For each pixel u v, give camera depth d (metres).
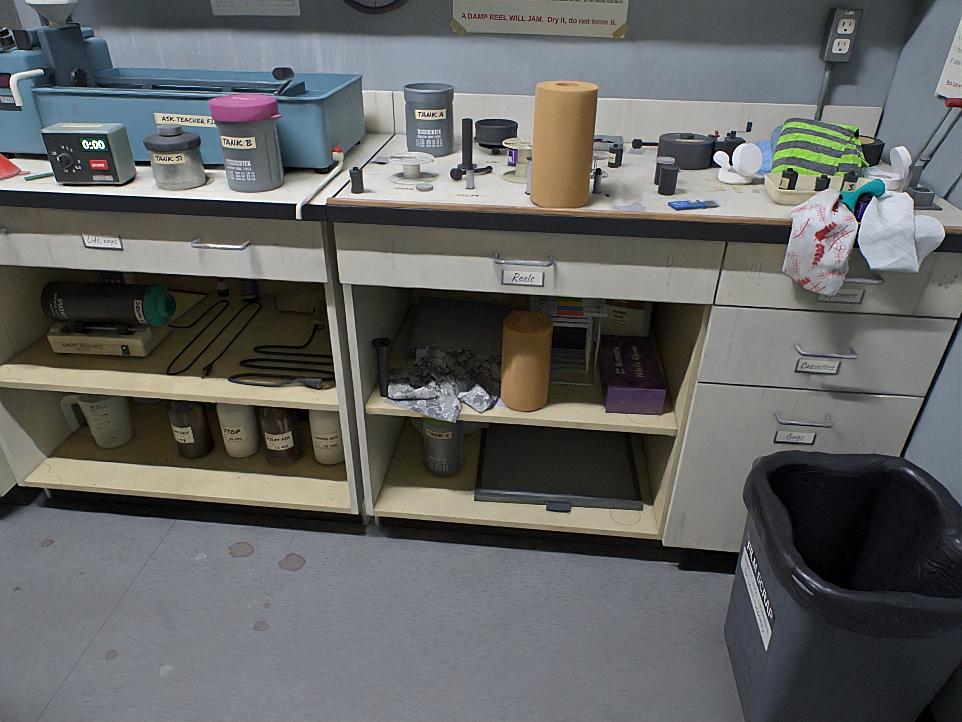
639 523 1.627
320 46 1.632
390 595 1.578
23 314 1.692
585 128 1.136
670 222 1.162
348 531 1.752
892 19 1.483
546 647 1.465
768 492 1.203
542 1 1.533
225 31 1.636
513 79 1.626
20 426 1.706
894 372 1.291
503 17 1.558
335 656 1.439
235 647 1.454
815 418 1.362
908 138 1.458
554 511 1.659
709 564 1.674
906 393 1.312
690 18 1.521
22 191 1.257
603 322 1.725
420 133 1.480
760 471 1.251
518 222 1.190
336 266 1.358
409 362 1.674
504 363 1.464
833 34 1.471
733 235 1.163
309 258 1.292
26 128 1.395
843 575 1.410
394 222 1.214
